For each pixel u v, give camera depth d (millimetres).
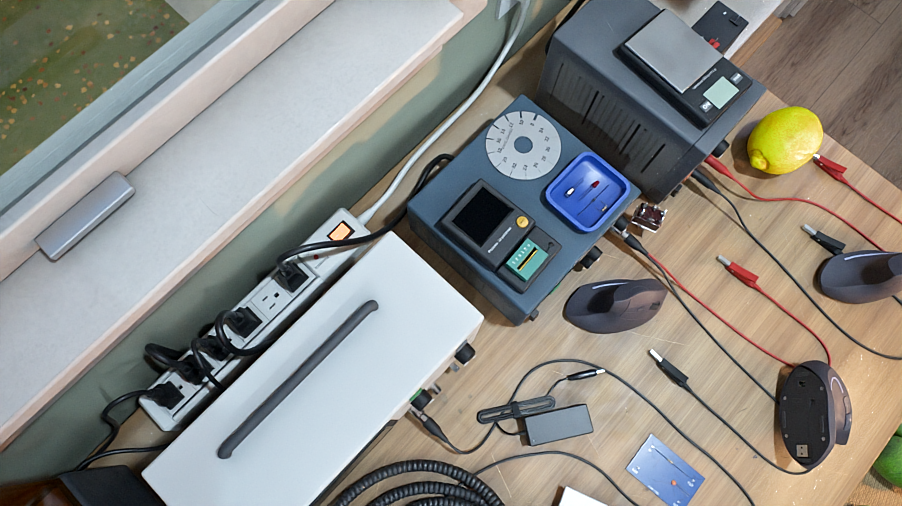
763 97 772
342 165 660
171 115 454
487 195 611
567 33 622
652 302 645
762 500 636
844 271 687
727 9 691
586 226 624
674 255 712
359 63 496
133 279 443
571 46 618
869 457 649
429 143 743
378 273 543
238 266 638
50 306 437
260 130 478
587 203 631
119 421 683
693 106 581
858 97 1624
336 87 489
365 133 647
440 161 744
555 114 738
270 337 665
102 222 455
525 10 698
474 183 639
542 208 631
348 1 513
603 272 705
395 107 659
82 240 451
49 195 417
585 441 652
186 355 641
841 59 1657
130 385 639
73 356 427
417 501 622
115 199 441
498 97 769
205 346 597
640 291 629
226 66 463
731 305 695
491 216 605
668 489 637
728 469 645
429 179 737
